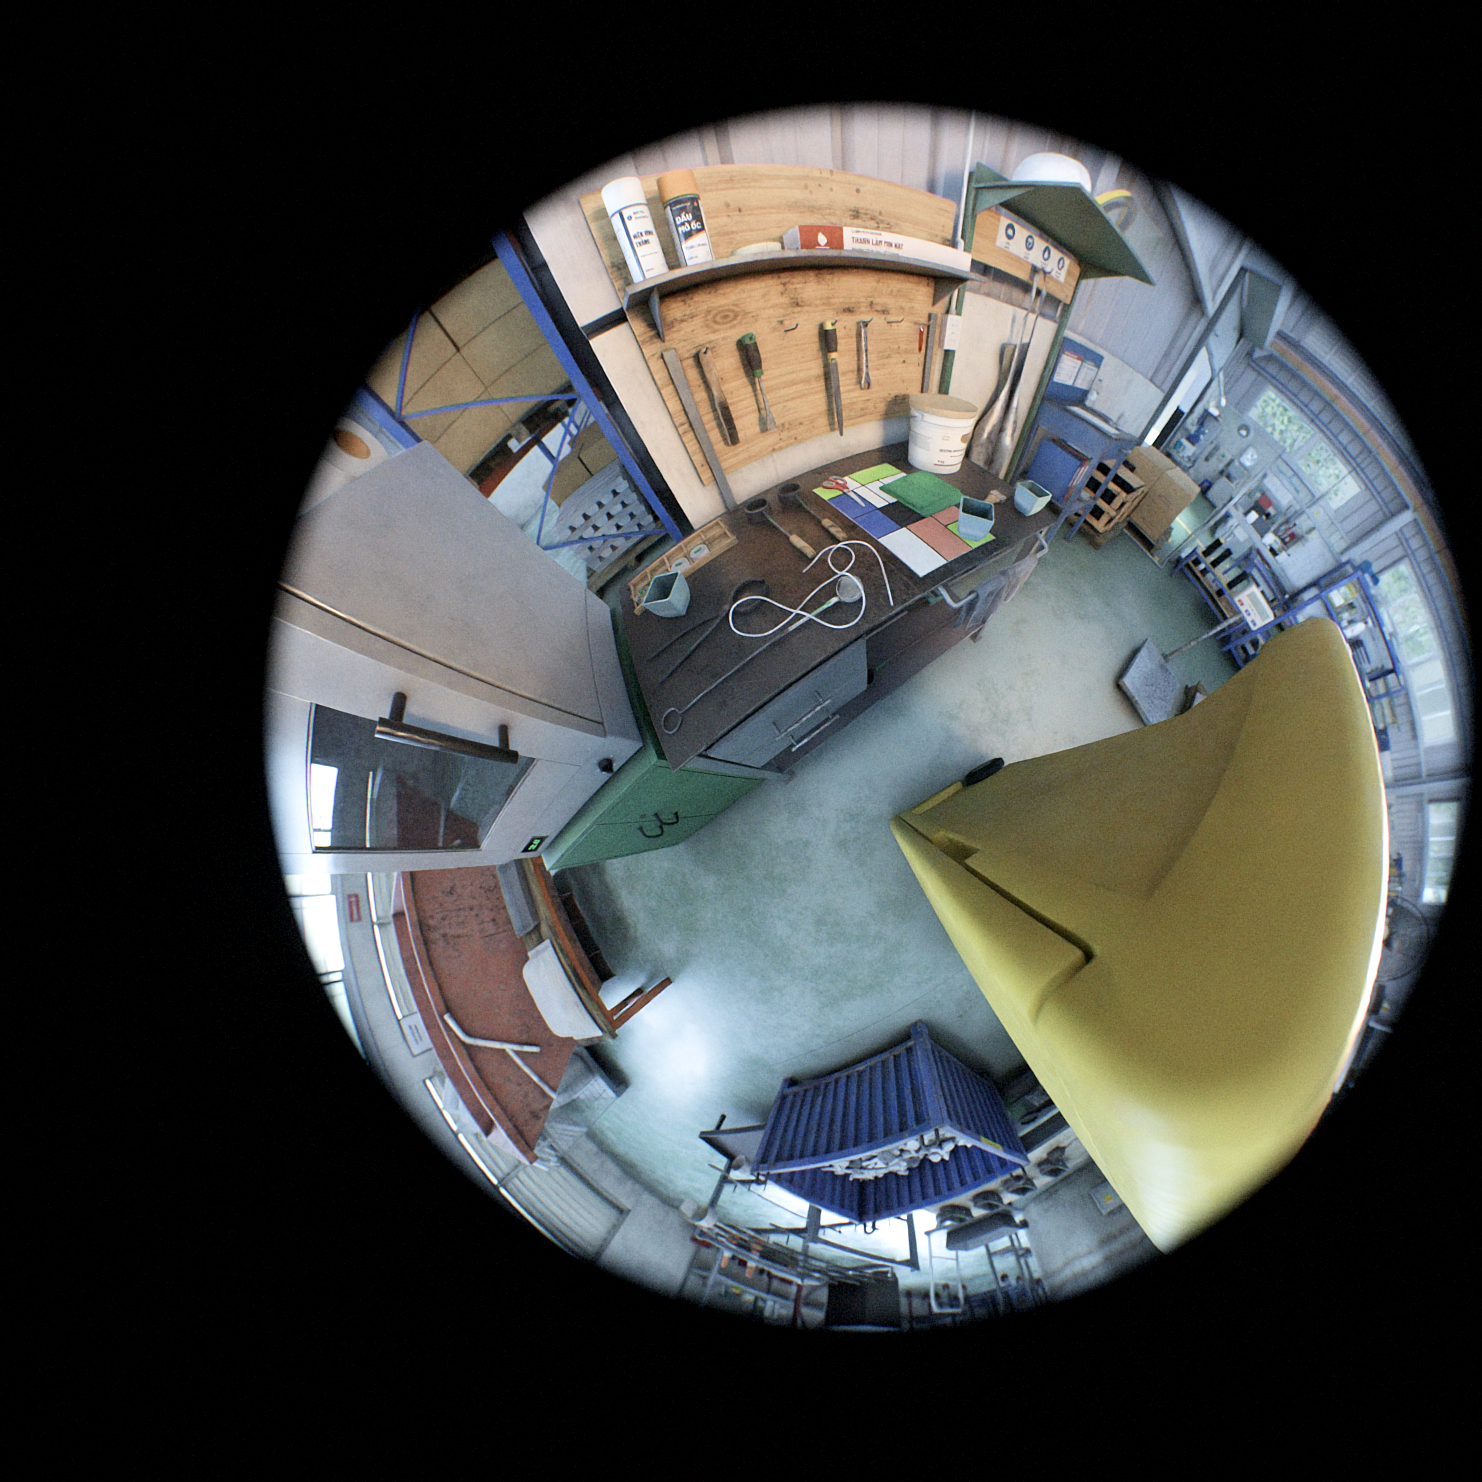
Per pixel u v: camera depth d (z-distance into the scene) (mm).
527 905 530
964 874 321
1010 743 1315
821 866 1172
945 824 682
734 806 1240
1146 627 1535
